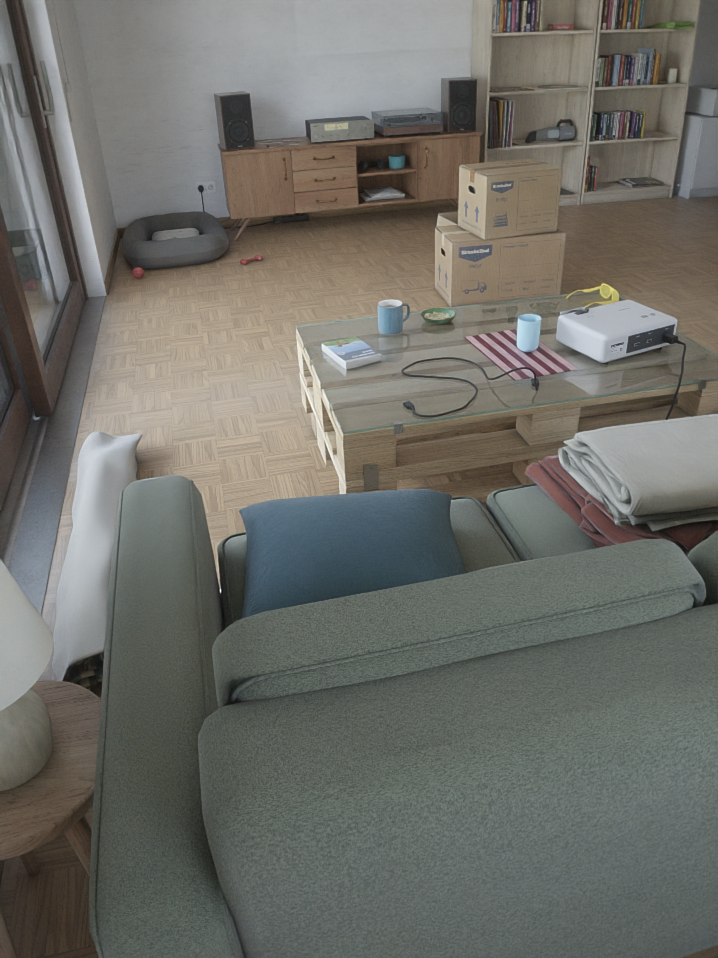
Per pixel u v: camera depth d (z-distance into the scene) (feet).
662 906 3.009
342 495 4.505
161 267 15.260
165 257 15.019
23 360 9.226
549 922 2.857
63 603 6.326
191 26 15.725
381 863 2.359
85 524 6.951
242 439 8.990
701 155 18.245
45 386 9.501
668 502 4.082
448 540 4.246
